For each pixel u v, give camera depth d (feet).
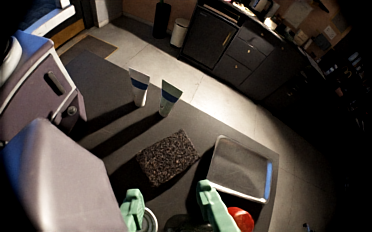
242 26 3.420
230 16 3.659
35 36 0.450
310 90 3.928
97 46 4.601
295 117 5.121
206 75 5.570
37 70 0.464
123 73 1.342
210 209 0.331
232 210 0.925
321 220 3.866
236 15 3.936
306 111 4.576
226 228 0.244
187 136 1.154
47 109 0.627
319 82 3.569
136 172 0.967
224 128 1.403
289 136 5.578
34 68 0.446
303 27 3.438
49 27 0.571
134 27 5.800
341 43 2.836
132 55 4.900
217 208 0.328
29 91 0.451
